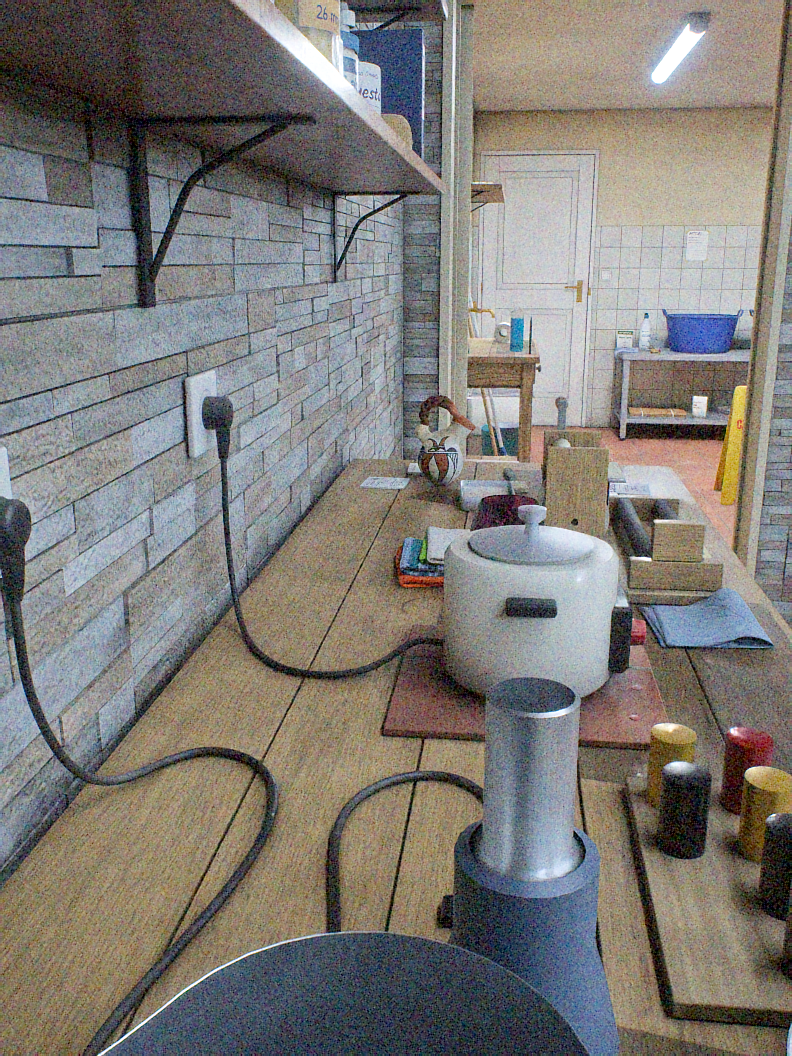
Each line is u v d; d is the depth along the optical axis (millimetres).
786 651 1028
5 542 594
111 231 818
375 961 344
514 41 4782
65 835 698
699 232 7076
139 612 907
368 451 2354
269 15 527
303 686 942
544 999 312
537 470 1907
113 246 823
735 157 6922
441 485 1780
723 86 6016
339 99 745
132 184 866
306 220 1568
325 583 1241
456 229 2987
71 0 455
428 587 1227
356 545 1406
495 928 379
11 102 655
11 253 662
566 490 1268
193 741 834
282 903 625
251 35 525
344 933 342
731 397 7360
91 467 790
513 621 849
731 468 5141
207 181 1060
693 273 7157
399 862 676
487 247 7277
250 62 597
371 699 914
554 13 4237
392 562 1328
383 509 1608
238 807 739
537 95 6356
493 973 328
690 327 6798
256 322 1291
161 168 931
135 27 507
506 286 7347
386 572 1285
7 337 652
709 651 1028
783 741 836
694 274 7158
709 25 4450
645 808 711
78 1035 518
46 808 737
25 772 704
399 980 344
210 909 608
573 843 398
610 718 859
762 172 6928
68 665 769
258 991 335
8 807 680
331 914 605
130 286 865
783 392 2885
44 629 726
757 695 924
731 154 6920
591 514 1273
